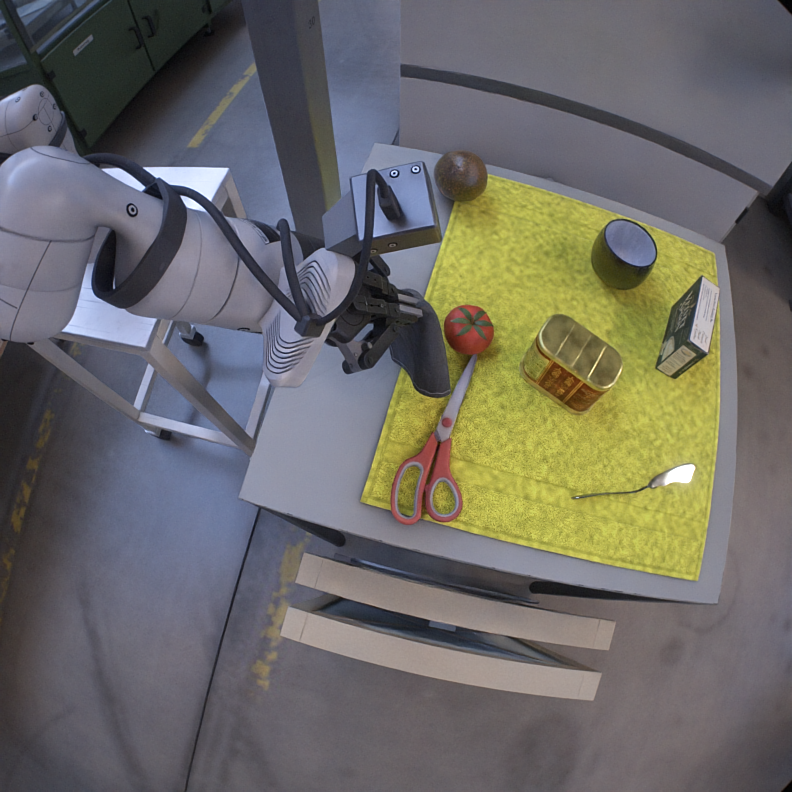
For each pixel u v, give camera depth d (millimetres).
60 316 219
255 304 299
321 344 303
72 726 1074
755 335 1481
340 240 267
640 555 502
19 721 1055
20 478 1353
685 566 493
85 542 1287
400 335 531
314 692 1154
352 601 1167
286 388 582
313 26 277
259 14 250
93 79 1517
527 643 977
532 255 635
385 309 410
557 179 867
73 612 1211
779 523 1247
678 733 1043
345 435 562
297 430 565
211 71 2030
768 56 415
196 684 1154
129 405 1153
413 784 1051
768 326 1494
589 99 665
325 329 297
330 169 422
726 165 656
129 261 244
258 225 300
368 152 1756
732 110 547
